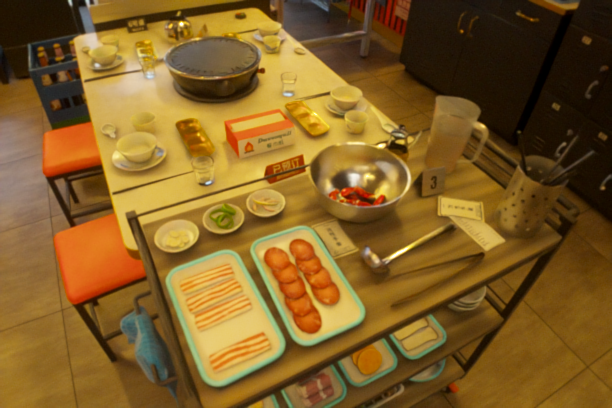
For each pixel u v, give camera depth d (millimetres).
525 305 1766
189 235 840
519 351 1607
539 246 866
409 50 3131
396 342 1050
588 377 1527
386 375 1007
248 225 876
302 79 1595
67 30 2969
